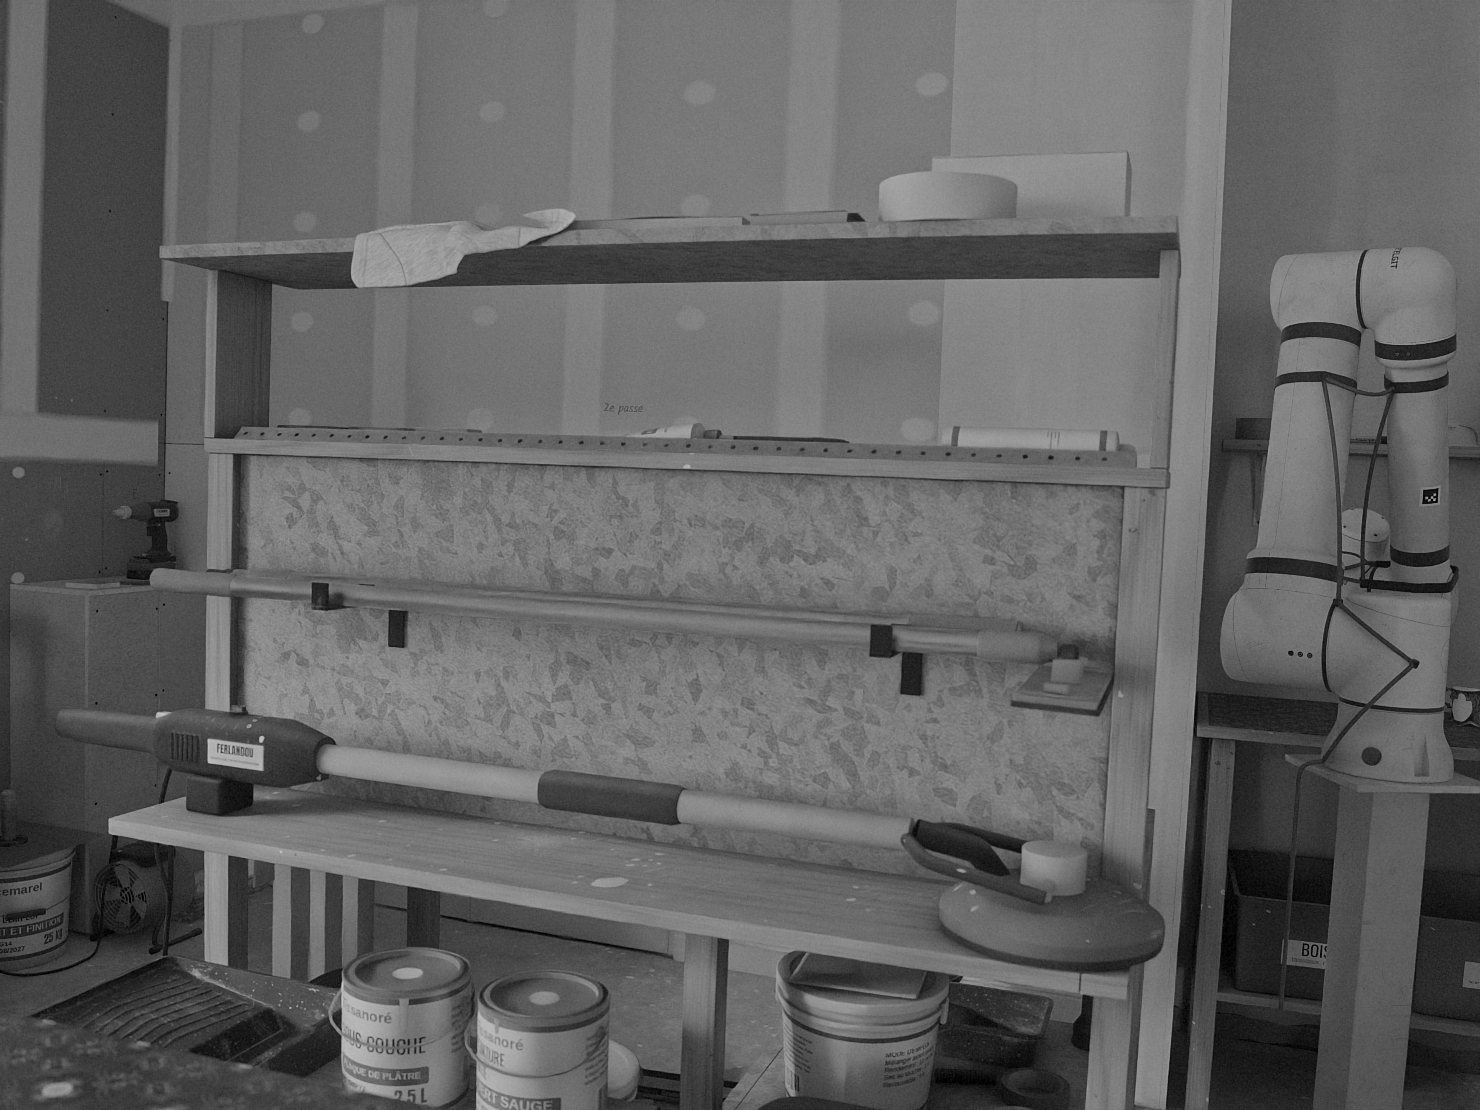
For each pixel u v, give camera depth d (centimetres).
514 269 177.7
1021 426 309.0
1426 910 281.4
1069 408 305.2
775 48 324.8
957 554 154.9
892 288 317.8
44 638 339.7
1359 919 207.5
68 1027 99.2
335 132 368.5
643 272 176.3
